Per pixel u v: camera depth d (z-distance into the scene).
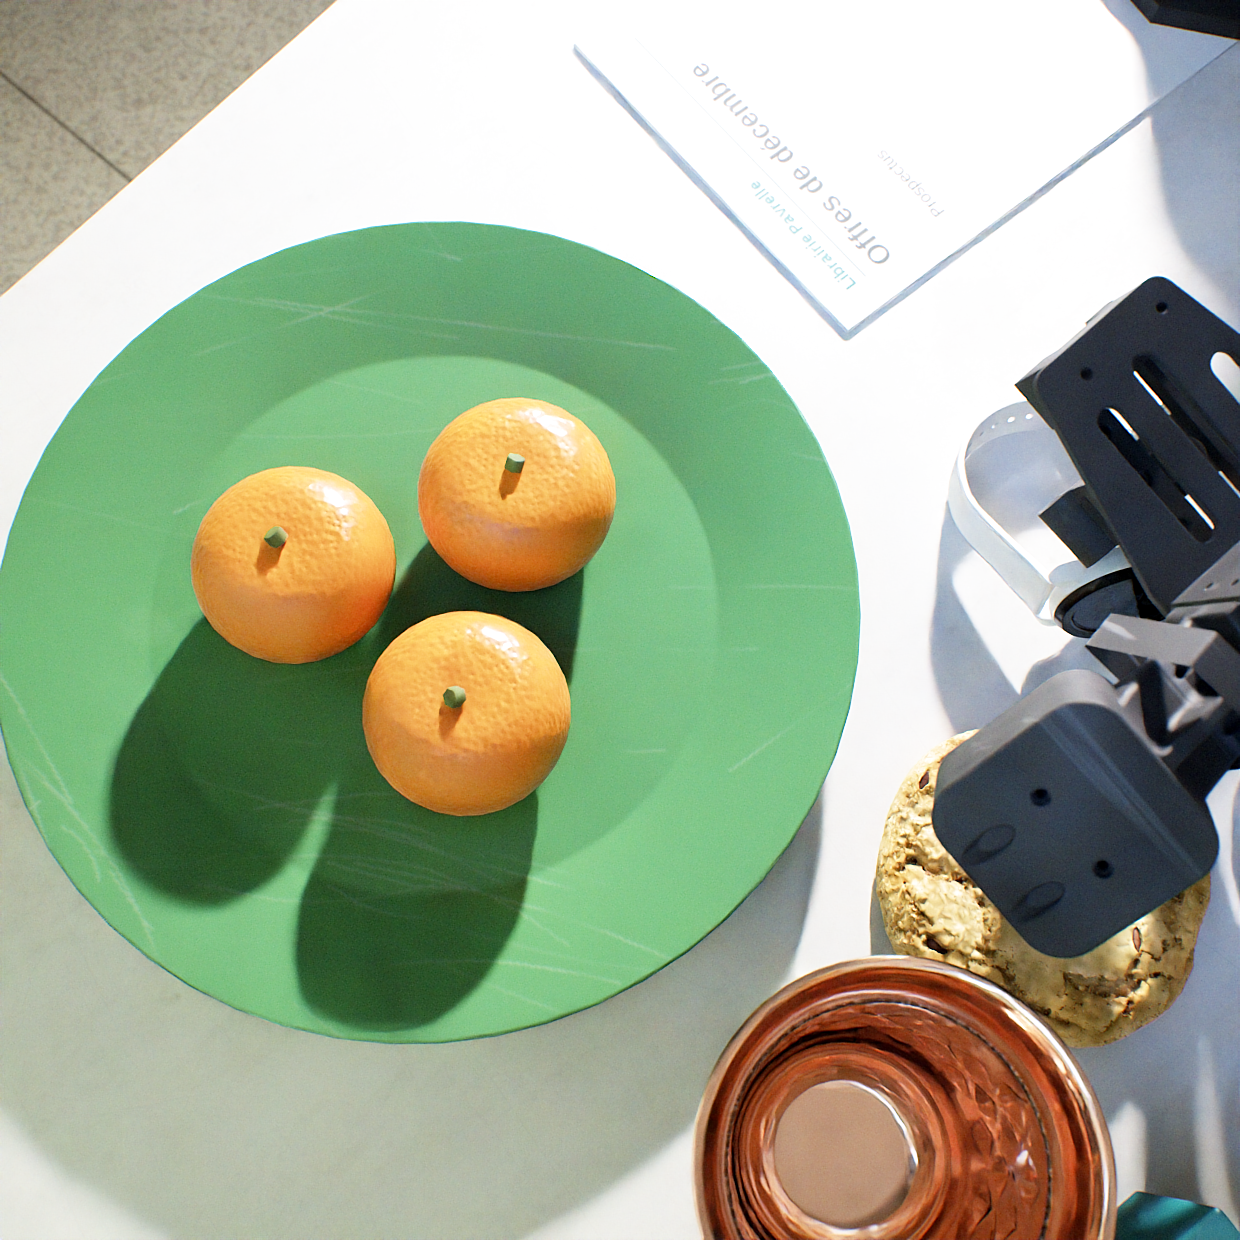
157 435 0.472
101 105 1.394
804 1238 0.392
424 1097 0.426
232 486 0.474
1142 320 0.349
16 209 1.359
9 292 0.504
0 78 1.402
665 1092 0.426
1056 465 0.487
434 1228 0.415
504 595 0.464
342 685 0.455
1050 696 0.316
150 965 0.436
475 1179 0.419
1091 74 0.531
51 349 0.497
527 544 0.429
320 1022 0.411
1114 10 0.539
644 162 0.521
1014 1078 0.341
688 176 0.519
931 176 0.517
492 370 0.487
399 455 0.478
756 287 0.506
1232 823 0.451
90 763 0.438
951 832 0.318
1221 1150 0.423
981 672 0.465
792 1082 0.405
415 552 0.468
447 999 0.416
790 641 0.451
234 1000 0.412
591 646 0.459
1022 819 0.313
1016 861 0.316
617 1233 0.415
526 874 0.438
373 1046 0.430
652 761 0.448
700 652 0.459
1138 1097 0.427
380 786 0.445
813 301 0.504
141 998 0.433
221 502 0.433
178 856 0.432
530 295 0.487
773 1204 0.395
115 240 0.510
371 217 0.513
